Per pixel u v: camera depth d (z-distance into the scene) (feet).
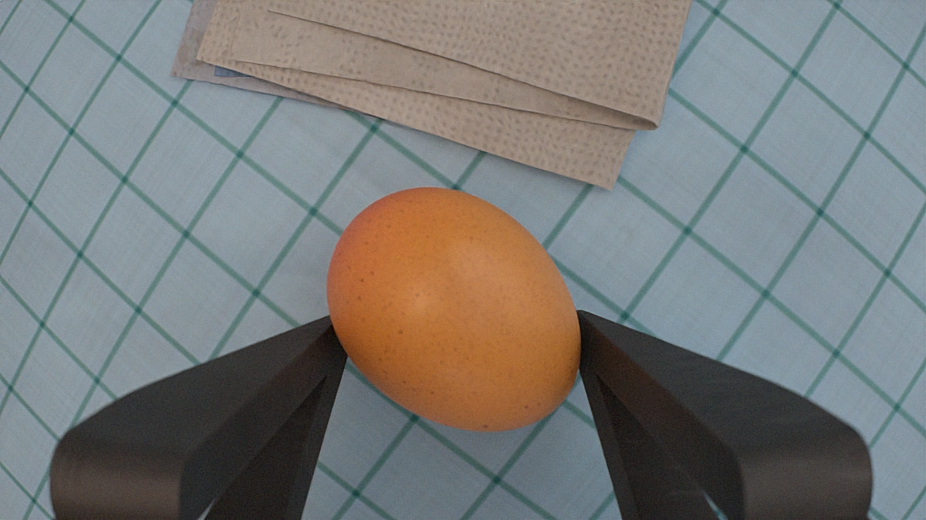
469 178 0.502
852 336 0.476
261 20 0.493
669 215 0.489
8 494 0.543
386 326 0.364
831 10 0.476
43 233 0.536
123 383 0.529
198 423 0.263
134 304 0.527
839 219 0.477
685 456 0.283
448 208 0.383
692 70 0.487
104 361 0.530
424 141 0.505
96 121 0.531
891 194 0.472
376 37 0.481
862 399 0.475
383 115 0.491
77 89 0.533
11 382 0.541
